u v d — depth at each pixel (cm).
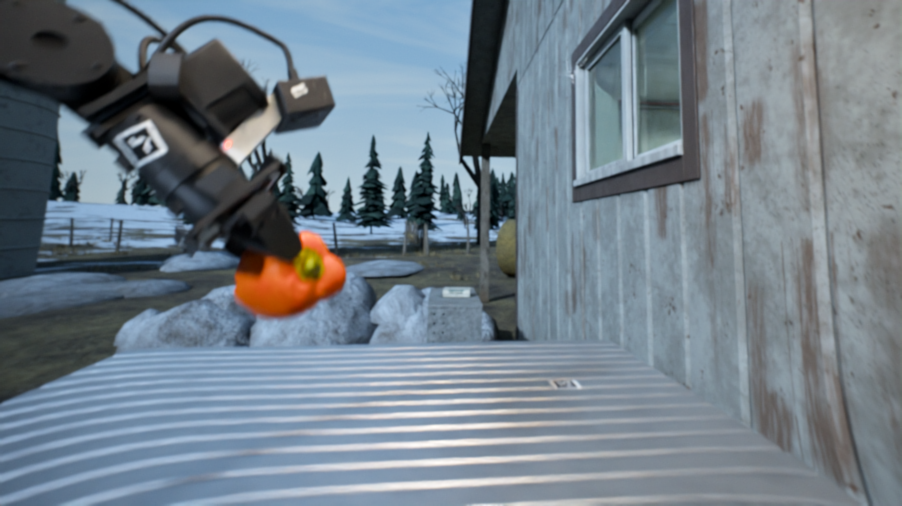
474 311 268.7
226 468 61.7
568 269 239.7
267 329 412.4
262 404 83.4
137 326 413.6
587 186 208.2
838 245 77.6
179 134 38.7
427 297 450.0
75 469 65.9
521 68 396.8
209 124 40.5
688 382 123.5
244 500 55.4
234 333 411.9
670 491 56.8
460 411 81.0
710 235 114.6
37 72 34.4
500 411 81.3
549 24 294.8
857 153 74.5
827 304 80.4
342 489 56.7
